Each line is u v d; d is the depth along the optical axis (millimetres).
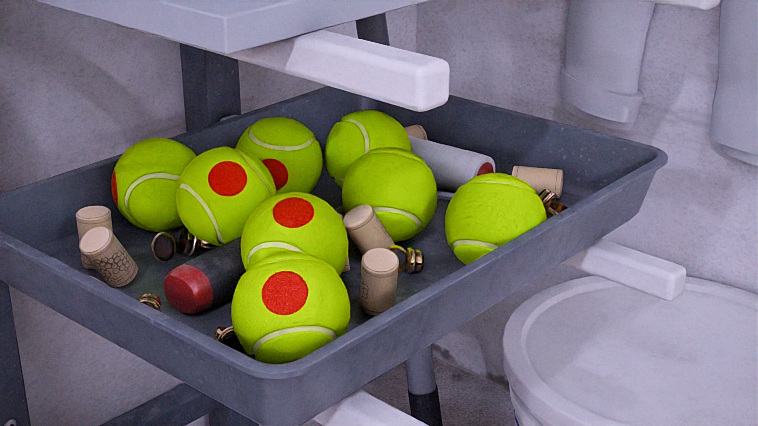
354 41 518
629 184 754
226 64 1021
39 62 933
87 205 777
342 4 543
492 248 692
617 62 1073
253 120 886
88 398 1075
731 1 961
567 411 885
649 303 1061
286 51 534
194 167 715
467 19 1227
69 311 664
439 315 632
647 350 981
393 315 581
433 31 1267
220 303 689
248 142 798
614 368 953
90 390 1074
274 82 1141
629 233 1162
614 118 1095
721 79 1002
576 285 1085
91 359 1064
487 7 1202
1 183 938
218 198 703
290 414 559
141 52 1007
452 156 837
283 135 794
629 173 765
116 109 1004
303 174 799
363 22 1011
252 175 713
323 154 930
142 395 1126
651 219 1137
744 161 1013
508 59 1204
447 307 635
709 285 1084
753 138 993
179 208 720
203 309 668
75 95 968
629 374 944
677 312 1044
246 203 708
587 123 1157
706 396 913
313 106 934
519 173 835
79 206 772
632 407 899
